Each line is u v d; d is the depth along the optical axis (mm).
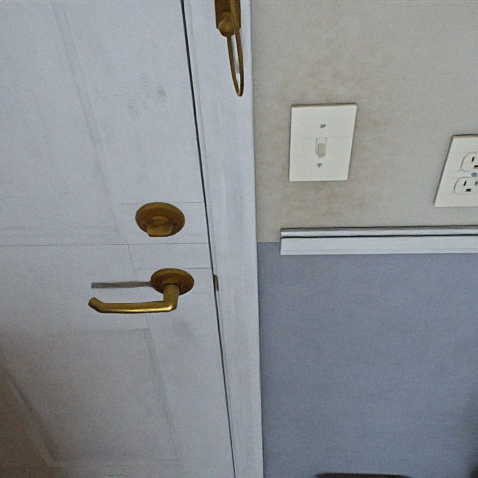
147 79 728
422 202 867
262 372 1215
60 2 664
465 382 1225
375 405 1303
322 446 1452
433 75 718
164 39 690
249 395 1251
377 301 1038
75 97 758
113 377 1244
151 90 739
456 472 1535
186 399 1304
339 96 739
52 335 1142
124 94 744
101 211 902
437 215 886
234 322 1074
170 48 698
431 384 1234
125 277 1004
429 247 913
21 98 755
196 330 1115
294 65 709
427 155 805
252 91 721
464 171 816
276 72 716
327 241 906
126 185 853
